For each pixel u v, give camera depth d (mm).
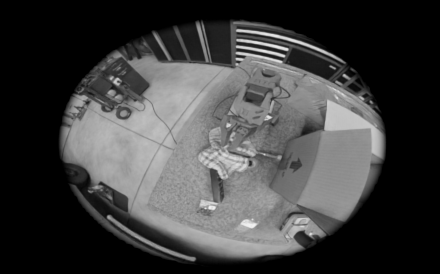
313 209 136
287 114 393
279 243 269
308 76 434
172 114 1315
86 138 1384
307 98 402
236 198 338
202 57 1320
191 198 346
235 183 351
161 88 1443
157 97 1404
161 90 1432
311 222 285
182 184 359
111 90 970
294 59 859
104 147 1295
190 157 379
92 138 1363
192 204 341
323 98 399
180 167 373
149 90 1459
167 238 943
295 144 302
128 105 1427
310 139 234
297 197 181
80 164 1275
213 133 359
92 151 1304
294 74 439
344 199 101
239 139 207
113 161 1232
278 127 383
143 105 1393
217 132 362
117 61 700
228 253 846
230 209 330
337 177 133
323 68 773
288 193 219
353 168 114
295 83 417
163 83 1469
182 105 1335
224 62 1340
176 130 1261
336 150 156
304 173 204
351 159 123
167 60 1528
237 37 780
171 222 1012
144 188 1128
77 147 1371
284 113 394
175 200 347
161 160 1193
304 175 200
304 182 188
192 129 401
